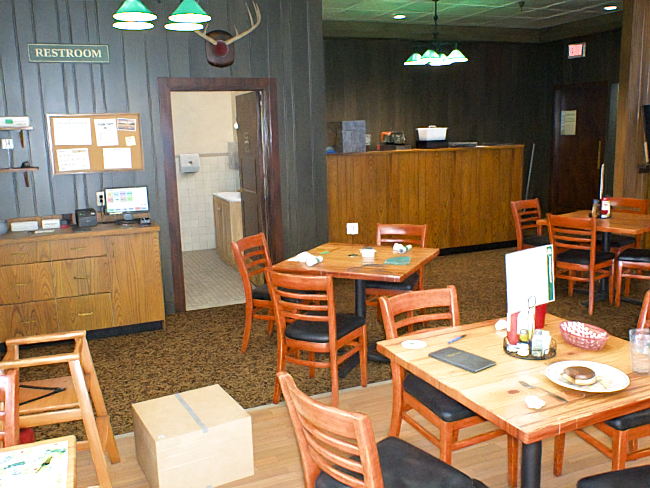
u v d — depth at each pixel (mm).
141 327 5243
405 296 3043
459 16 8454
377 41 8999
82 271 4913
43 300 4836
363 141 7419
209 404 3133
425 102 9457
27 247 4733
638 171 7737
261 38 5694
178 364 4498
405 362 2421
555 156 9987
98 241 4924
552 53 9793
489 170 7985
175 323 5461
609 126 8934
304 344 3655
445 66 9493
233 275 7204
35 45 4983
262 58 5726
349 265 4088
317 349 3625
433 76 9441
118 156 5366
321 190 6156
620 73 7577
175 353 4723
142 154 5434
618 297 5535
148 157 5474
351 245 4774
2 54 4925
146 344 4942
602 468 3000
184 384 4139
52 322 4886
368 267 4014
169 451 2796
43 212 5217
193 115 8503
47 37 5027
